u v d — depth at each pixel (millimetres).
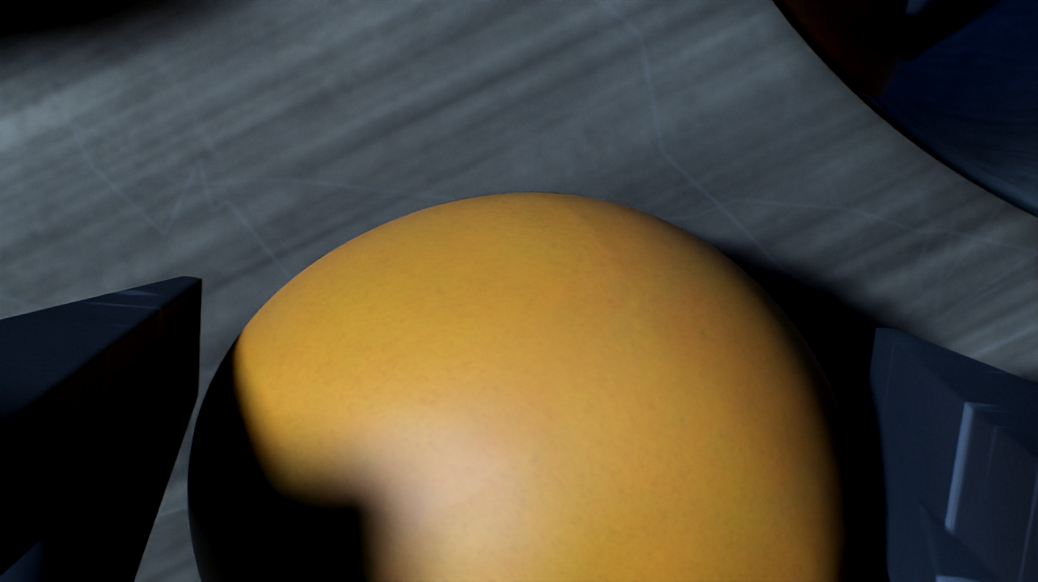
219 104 201
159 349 178
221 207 204
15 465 144
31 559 167
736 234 212
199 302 189
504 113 205
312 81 201
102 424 163
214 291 207
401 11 200
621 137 207
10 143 200
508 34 202
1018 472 154
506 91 204
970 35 200
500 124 205
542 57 203
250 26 199
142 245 205
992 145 207
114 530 170
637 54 205
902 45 202
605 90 205
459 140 205
